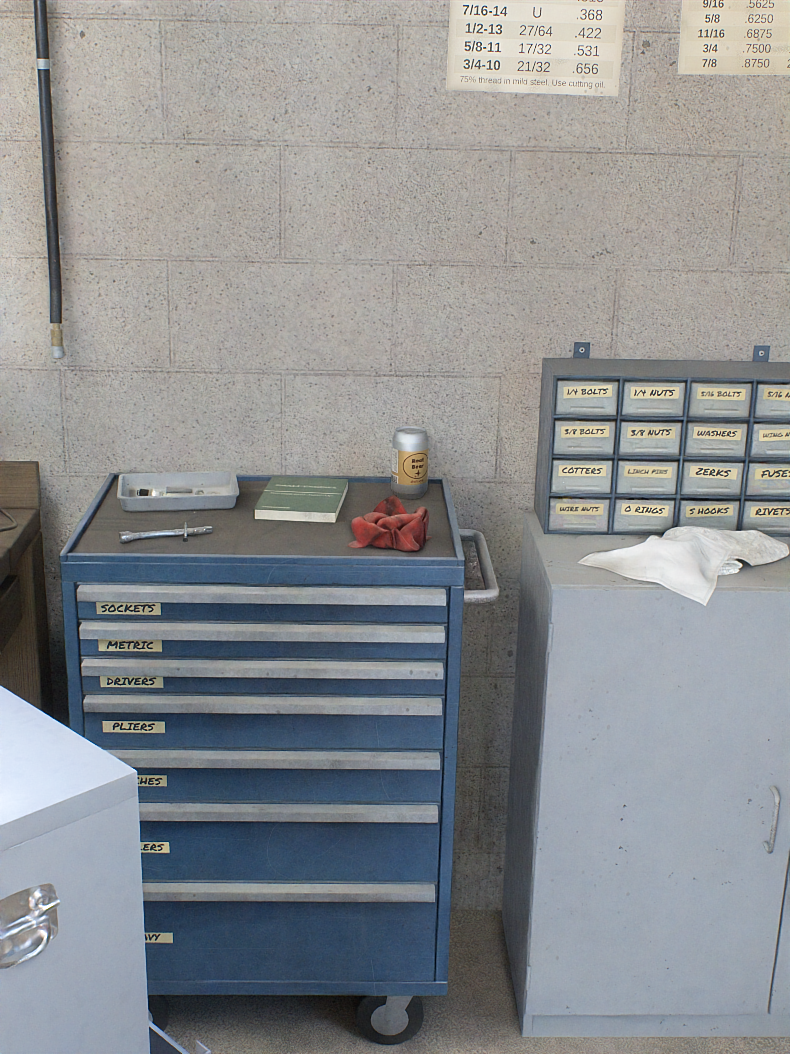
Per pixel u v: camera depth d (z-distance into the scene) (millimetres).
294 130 2368
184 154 2376
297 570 2114
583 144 2388
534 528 2490
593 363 2465
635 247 2449
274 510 2301
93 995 1247
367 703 2166
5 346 2476
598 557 2337
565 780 2320
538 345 2502
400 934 2333
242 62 2330
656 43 2337
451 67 2340
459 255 2445
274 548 2171
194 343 2484
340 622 2149
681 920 2417
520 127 2376
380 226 2425
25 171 2379
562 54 2337
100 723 2190
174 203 2403
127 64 2326
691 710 2283
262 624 2139
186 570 2109
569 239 2441
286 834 2264
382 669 2142
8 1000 1178
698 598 2202
